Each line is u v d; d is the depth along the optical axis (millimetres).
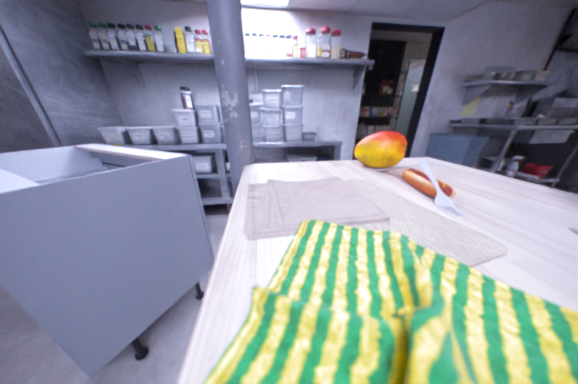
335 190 386
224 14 448
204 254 1005
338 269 190
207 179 2346
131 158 1030
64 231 512
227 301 165
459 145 2144
